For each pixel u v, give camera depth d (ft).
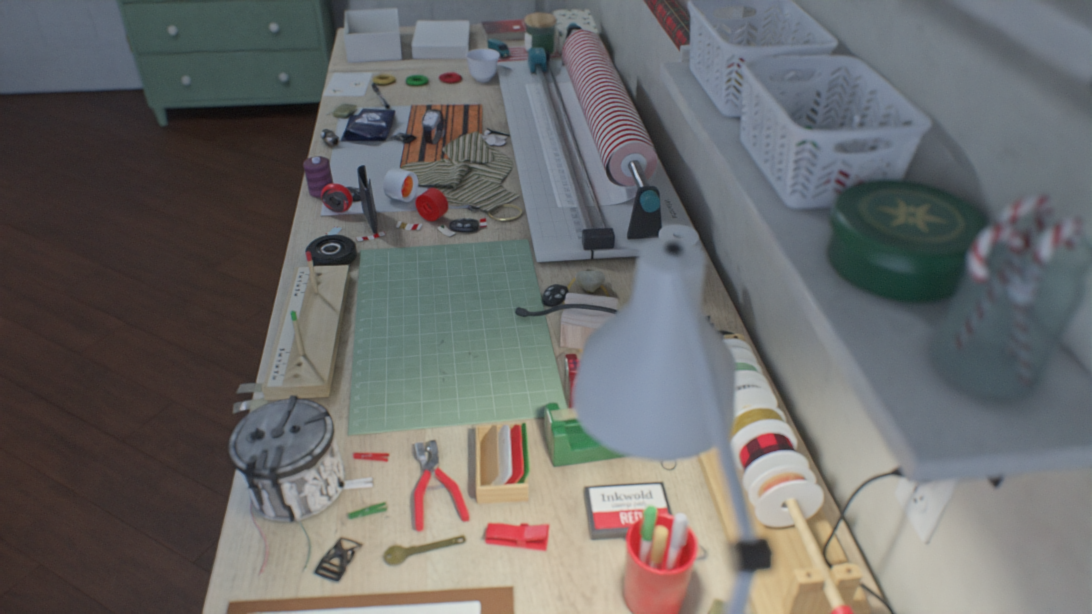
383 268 4.634
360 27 7.640
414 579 3.041
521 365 3.989
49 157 11.944
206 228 10.455
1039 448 1.835
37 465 7.278
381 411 3.725
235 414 7.815
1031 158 2.207
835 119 3.064
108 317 8.975
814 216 2.630
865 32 3.027
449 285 4.511
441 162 5.582
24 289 9.365
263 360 4.009
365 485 3.377
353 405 3.754
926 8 2.638
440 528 3.226
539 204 5.104
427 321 4.254
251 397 8.003
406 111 6.356
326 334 4.051
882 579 3.167
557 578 3.052
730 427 2.109
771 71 2.953
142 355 8.479
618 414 2.009
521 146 5.742
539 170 5.462
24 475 7.185
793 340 3.866
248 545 3.151
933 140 2.647
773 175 2.758
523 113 6.184
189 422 7.723
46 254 9.938
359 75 6.920
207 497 7.018
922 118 2.557
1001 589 2.452
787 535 3.149
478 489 3.268
